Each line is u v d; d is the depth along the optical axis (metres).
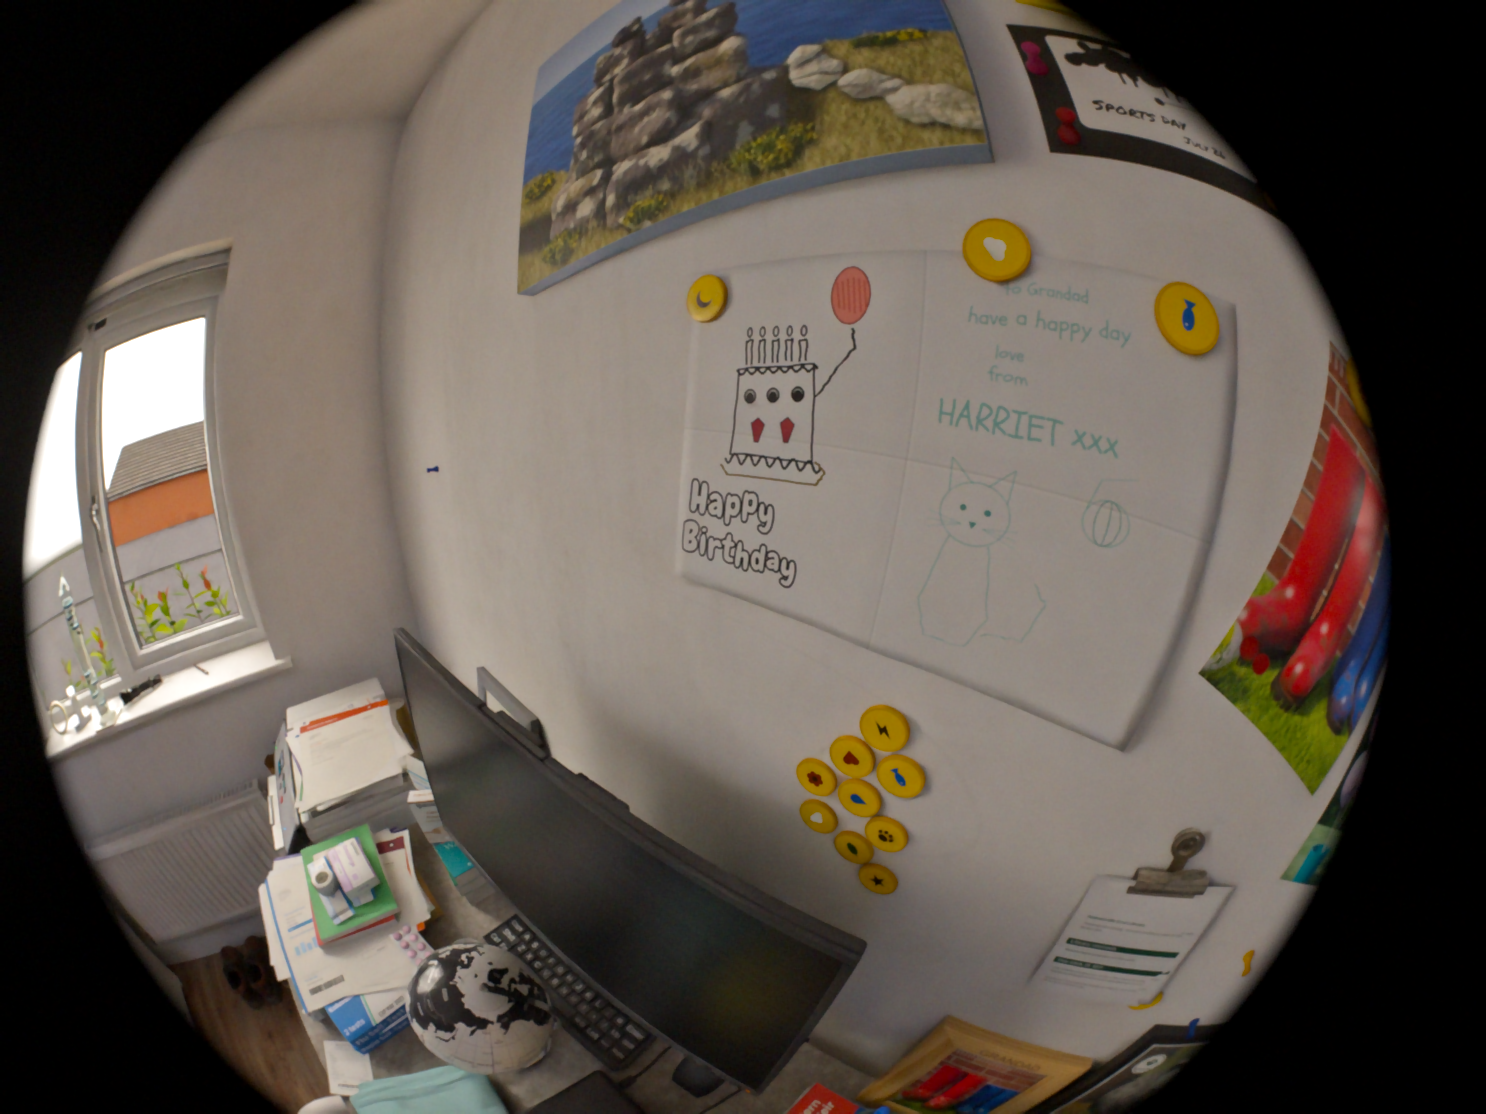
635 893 0.239
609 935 0.282
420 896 0.511
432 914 0.516
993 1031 0.221
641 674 0.403
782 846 0.338
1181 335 0.096
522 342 0.404
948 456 0.187
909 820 0.249
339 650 1.008
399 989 0.355
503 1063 0.252
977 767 0.211
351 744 0.723
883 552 0.220
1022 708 0.185
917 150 0.129
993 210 0.132
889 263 0.174
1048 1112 0.126
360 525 0.997
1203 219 0.064
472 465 0.563
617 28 0.184
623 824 0.229
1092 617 0.155
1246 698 0.103
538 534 0.470
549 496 0.434
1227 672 0.111
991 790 0.207
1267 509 0.088
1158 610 0.133
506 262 0.395
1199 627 0.121
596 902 0.277
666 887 0.217
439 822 0.559
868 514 0.221
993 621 0.190
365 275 0.798
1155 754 0.141
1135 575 0.139
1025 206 0.122
